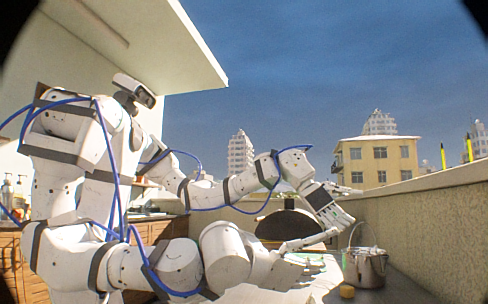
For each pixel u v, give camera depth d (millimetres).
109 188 620
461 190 464
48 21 1713
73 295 519
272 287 466
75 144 416
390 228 931
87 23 1889
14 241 1054
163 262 369
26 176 1481
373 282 587
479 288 373
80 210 590
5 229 1009
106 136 422
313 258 959
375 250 684
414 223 707
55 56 1841
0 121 1396
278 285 469
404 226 787
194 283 380
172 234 2575
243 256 382
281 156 746
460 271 452
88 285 380
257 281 417
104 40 2147
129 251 399
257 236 1448
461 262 452
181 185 848
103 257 383
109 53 2361
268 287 462
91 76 2258
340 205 2352
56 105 386
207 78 2954
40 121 429
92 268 378
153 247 407
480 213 397
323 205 706
